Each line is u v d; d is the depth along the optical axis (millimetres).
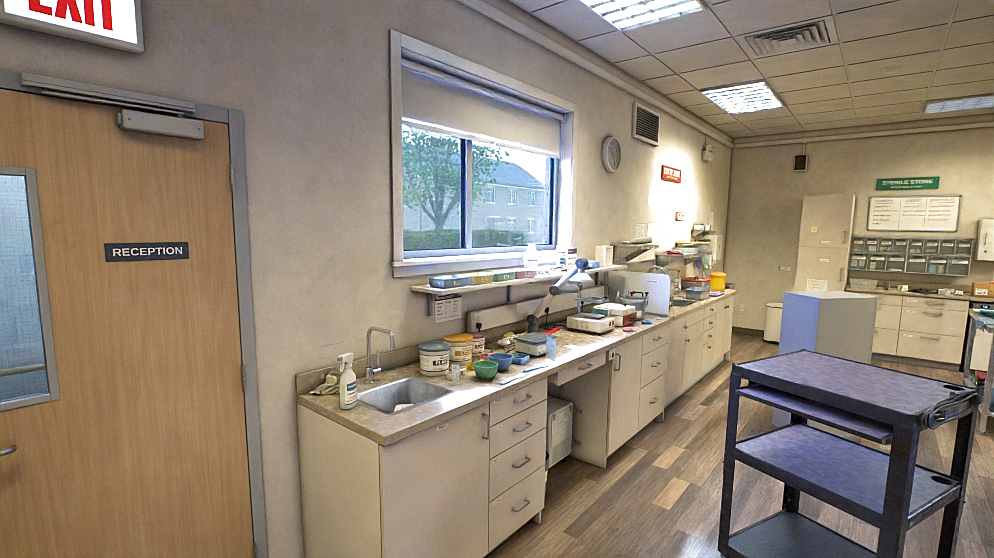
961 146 5627
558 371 2550
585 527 2589
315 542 2074
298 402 2054
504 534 2325
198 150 1681
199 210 1701
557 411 3138
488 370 2241
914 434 1518
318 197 2067
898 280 6123
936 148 5772
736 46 3587
